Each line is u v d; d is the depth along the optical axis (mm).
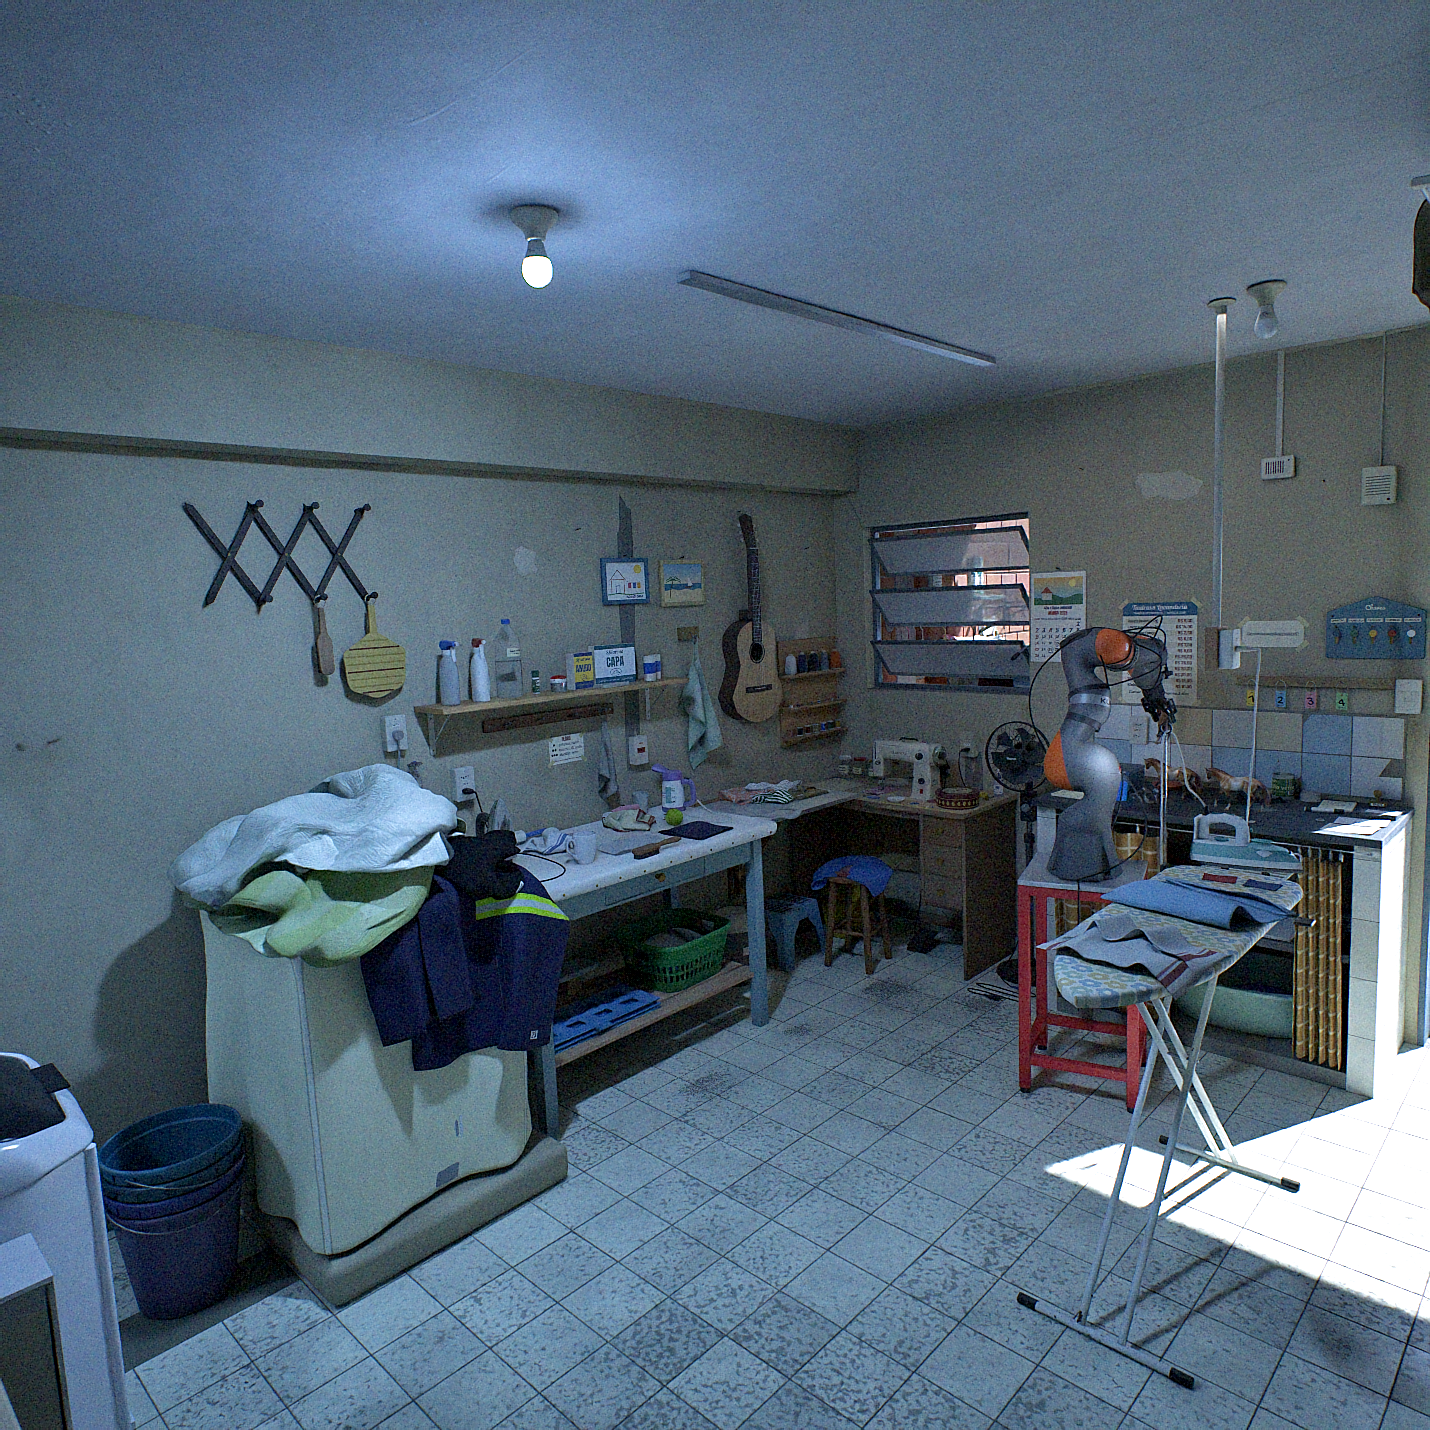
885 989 4246
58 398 2482
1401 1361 2145
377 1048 2529
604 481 3974
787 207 2063
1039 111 1690
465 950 2699
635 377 3589
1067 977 2126
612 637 4045
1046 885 3211
